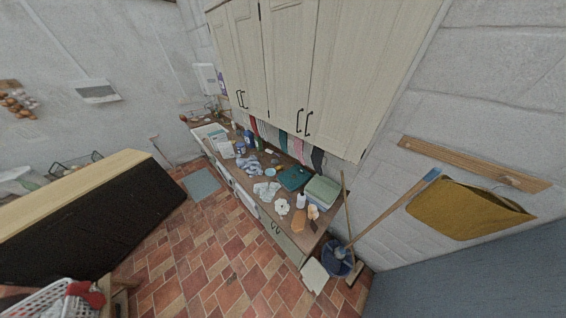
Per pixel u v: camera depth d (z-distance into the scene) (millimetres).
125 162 1295
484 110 426
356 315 1119
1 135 1178
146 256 1405
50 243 902
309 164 1251
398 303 838
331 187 955
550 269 365
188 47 1895
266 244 1544
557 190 389
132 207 1353
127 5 1371
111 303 990
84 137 1578
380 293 1070
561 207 396
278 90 673
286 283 1277
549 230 411
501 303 422
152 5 1491
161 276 1281
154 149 2171
